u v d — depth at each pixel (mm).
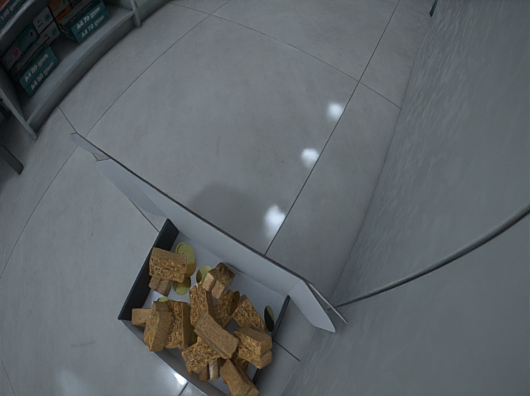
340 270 550
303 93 778
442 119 227
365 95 780
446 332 90
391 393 107
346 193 629
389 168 458
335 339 271
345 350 218
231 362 409
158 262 472
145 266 485
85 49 830
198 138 709
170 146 701
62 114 803
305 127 719
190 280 543
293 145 692
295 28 948
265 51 877
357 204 616
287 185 641
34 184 666
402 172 335
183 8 1068
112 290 531
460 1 262
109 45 954
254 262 329
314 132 711
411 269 167
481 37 154
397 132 539
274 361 474
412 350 111
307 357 355
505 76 99
